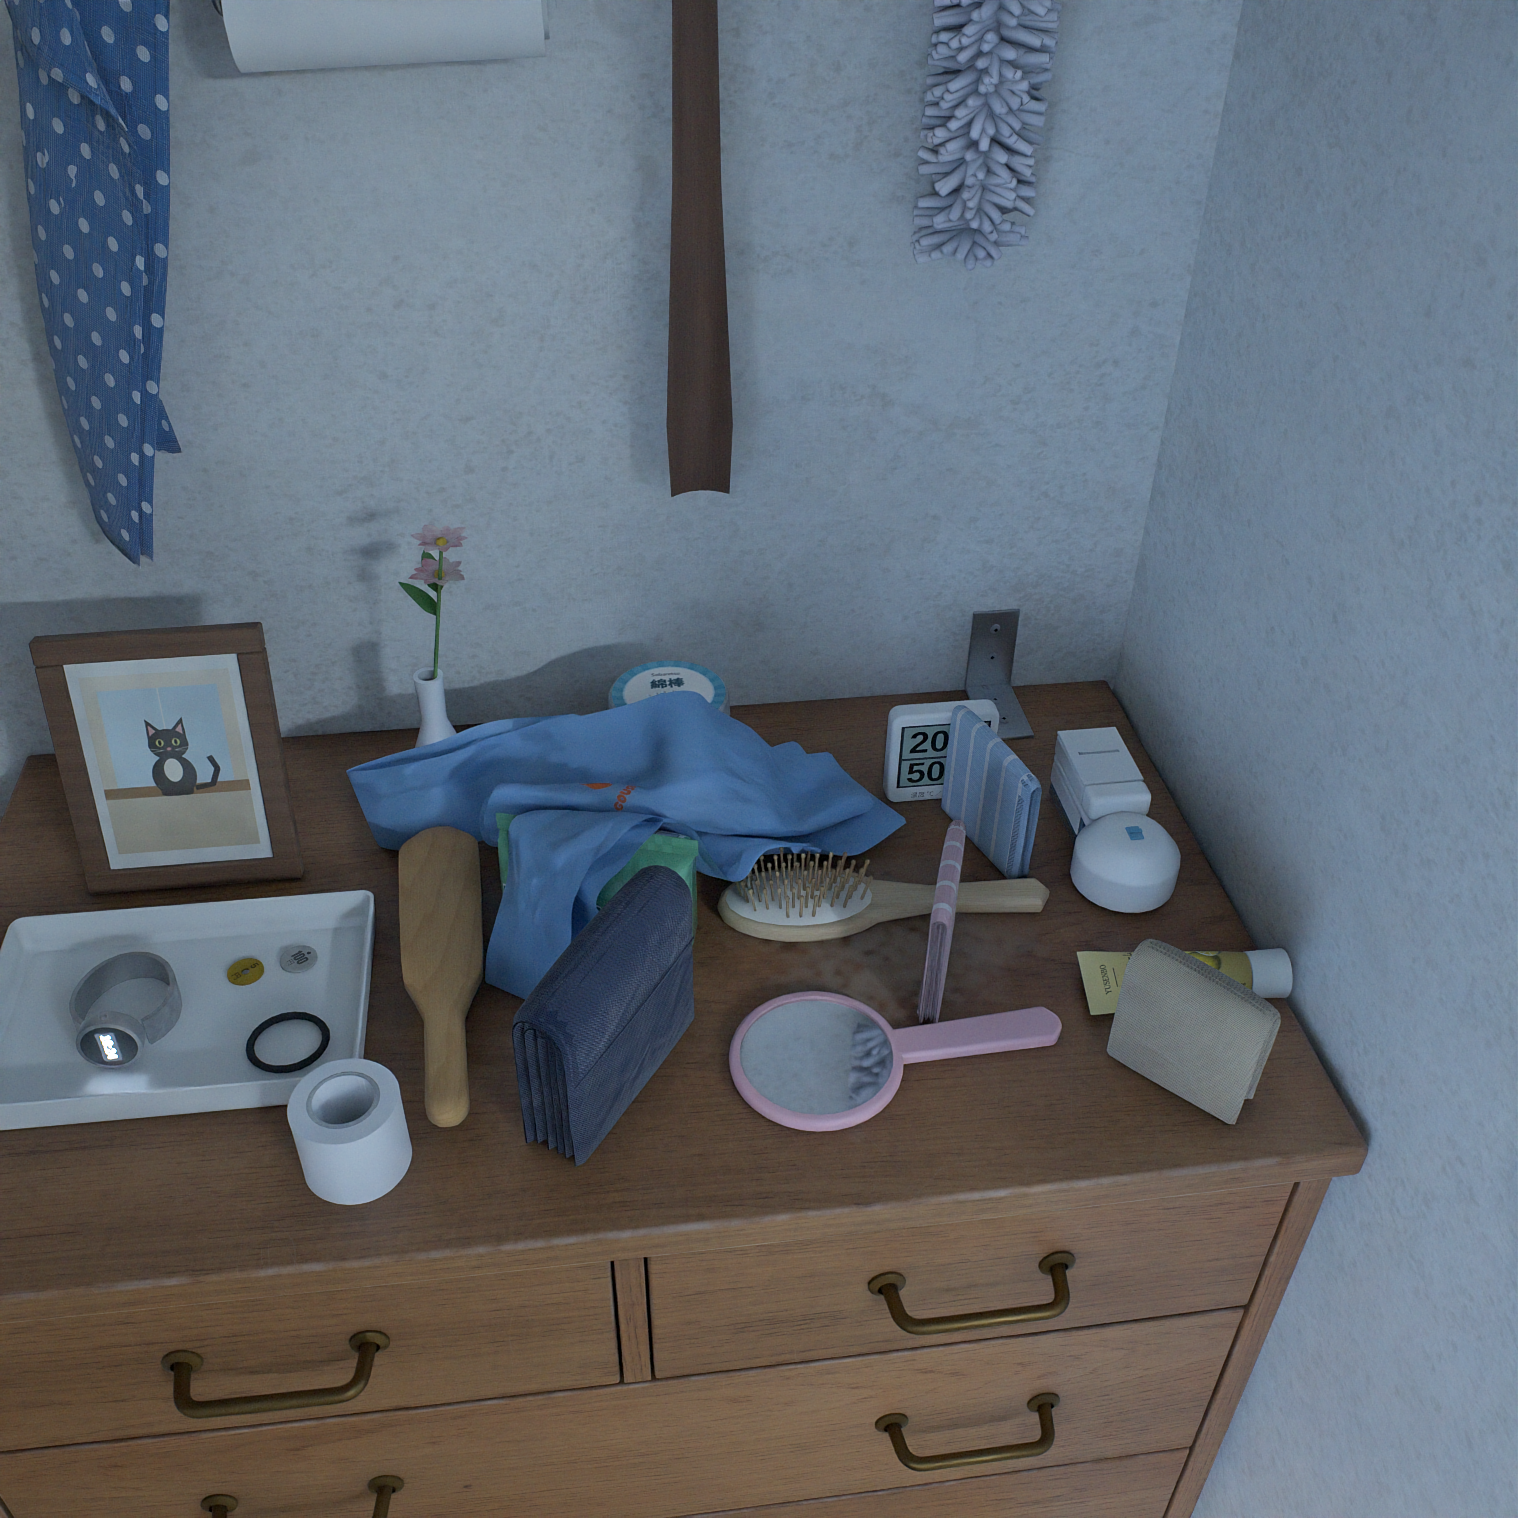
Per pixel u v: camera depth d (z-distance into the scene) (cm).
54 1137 79.8
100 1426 81.9
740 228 91.0
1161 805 103.8
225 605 101.8
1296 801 87.9
